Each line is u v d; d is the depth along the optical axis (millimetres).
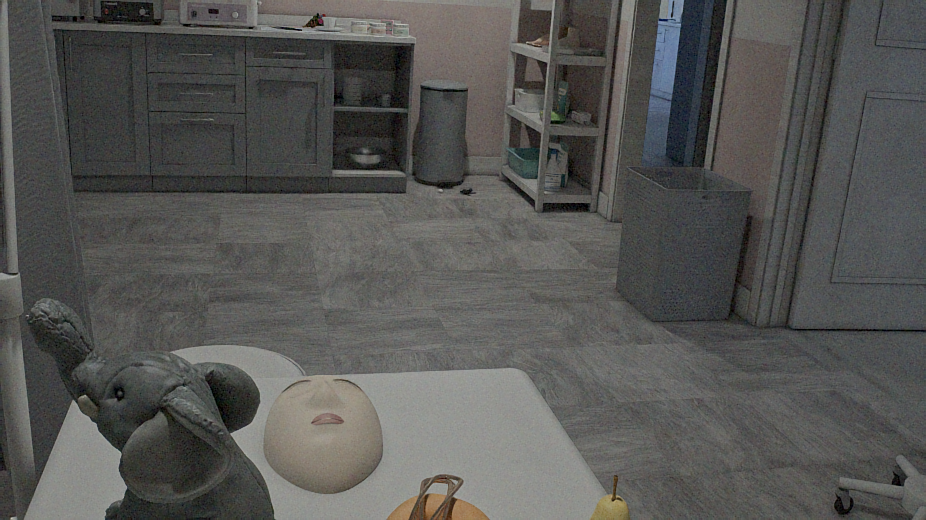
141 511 820
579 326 3246
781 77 3177
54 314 807
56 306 814
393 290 3491
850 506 2139
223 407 895
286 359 1697
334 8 5147
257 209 4521
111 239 3888
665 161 6527
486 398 1273
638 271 3436
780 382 2877
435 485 1046
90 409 808
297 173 4834
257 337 2963
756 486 2251
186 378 828
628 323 3306
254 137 4722
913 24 3025
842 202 3199
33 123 1547
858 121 3110
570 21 5327
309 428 1033
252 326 3051
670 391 2763
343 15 5170
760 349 3140
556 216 4767
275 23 5065
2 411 1658
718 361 3014
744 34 3419
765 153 3286
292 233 4151
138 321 3026
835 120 3099
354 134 5367
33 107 1539
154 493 796
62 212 1587
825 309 3326
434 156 5217
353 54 5220
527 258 4007
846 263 3277
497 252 4067
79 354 820
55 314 808
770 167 3255
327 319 3157
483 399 1269
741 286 3436
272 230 4178
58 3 4416
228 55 4571
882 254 3285
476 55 5420
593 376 2836
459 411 1230
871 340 3290
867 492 2094
